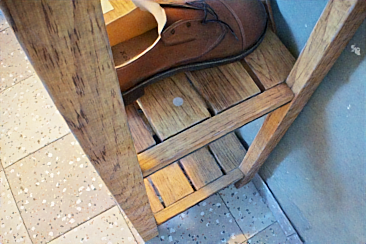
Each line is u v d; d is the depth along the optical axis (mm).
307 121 590
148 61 396
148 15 423
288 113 537
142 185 446
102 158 308
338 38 365
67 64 177
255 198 950
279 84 485
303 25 473
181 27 395
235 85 473
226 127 452
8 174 882
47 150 918
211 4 447
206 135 445
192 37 412
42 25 143
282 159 748
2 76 973
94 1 149
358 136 487
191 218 911
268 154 749
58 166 908
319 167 627
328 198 649
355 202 572
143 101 449
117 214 889
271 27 513
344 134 515
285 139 693
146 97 451
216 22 433
